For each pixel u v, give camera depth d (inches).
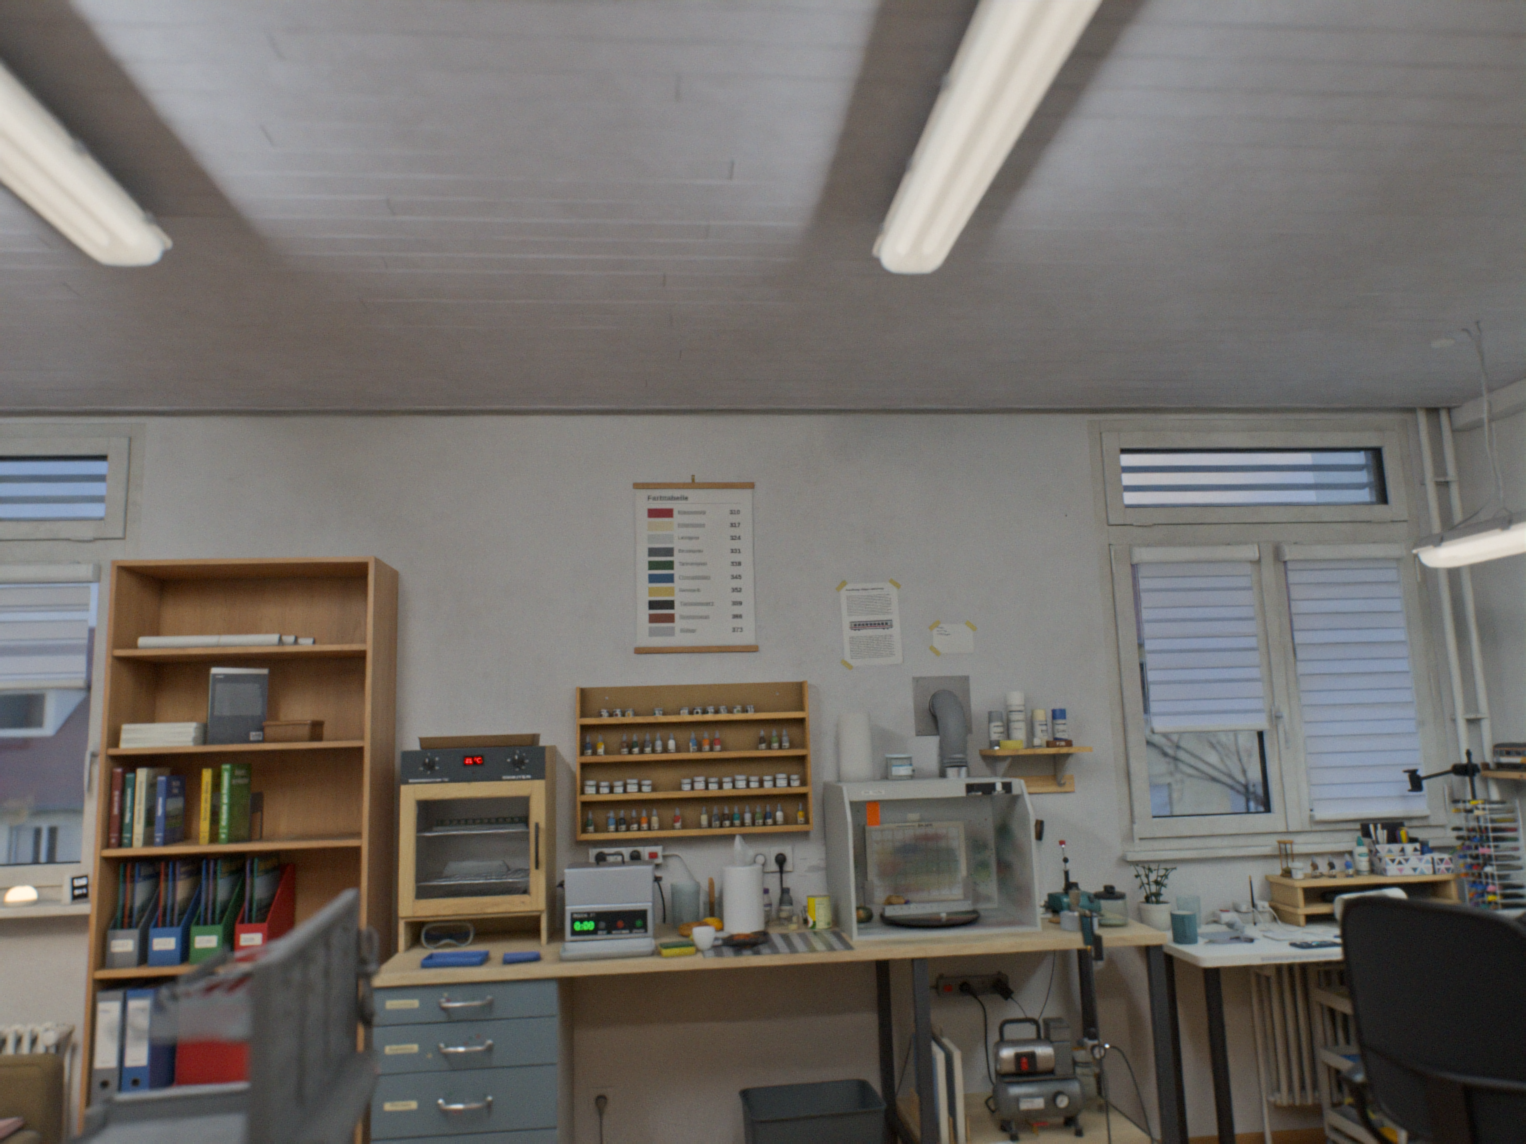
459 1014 116.38
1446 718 158.68
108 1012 124.11
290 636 137.05
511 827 143.10
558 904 142.74
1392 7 70.23
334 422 149.67
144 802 129.40
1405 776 154.89
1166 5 69.30
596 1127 138.98
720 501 153.03
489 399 144.43
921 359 134.31
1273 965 142.94
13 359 124.40
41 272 102.21
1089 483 158.96
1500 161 90.42
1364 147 87.48
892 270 95.97
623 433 153.37
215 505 146.39
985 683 152.85
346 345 123.32
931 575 154.51
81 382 132.63
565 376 136.24
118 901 130.32
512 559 149.13
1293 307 121.17
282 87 74.91
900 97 78.48
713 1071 141.39
